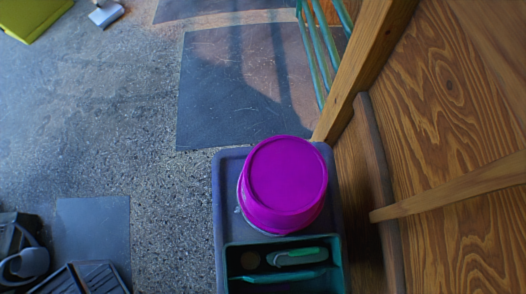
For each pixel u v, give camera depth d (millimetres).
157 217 1611
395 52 660
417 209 474
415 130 624
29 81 2048
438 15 433
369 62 738
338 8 1024
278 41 2075
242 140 1780
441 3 413
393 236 735
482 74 353
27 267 1306
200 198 1654
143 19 2240
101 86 1969
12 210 1602
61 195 1651
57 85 2008
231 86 1925
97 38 2190
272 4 2246
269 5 2241
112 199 1644
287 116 1837
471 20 318
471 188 293
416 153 630
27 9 2072
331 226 870
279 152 635
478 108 378
